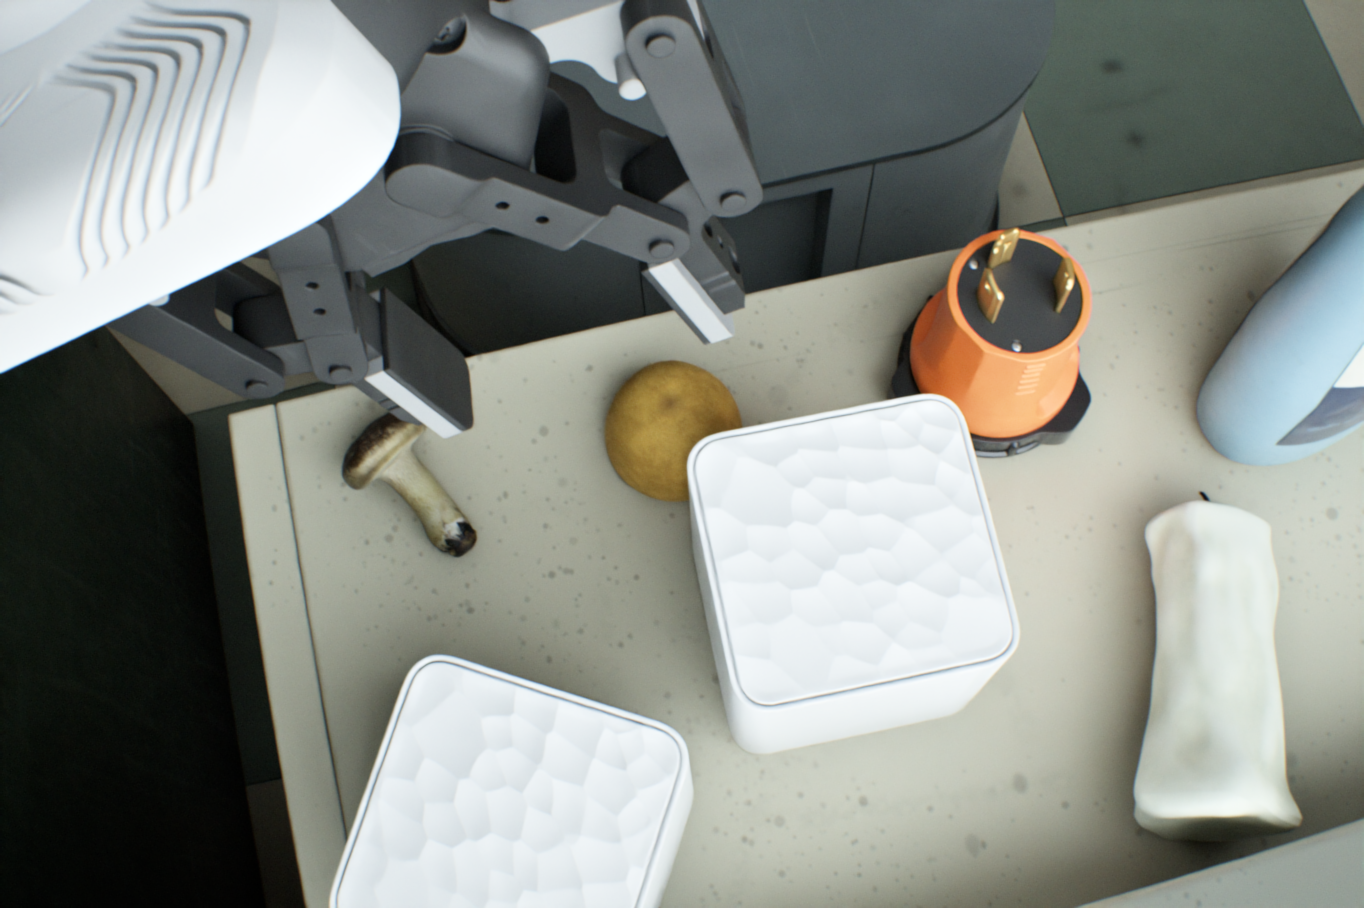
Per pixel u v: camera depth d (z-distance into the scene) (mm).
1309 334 457
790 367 575
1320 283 441
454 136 262
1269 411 504
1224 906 448
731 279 322
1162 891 451
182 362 309
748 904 513
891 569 456
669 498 554
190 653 1029
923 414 471
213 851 968
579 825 435
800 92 913
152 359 1197
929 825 520
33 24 187
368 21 218
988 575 455
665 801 436
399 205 277
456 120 258
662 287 314
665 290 315
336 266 280
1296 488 554
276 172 170
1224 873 452
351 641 546
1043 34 924
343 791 529
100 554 887
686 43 248
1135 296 581
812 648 450
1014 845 517
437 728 445
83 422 907
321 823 525
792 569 457
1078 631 540
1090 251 587
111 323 293
